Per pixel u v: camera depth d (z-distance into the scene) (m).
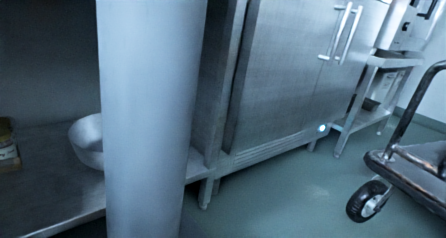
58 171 0.759
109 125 0.377
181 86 0.362
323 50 0.982
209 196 0.962
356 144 1.771
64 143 0.889
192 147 1.005
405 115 0.916
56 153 0.833
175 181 0.442
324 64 1.034
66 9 0.897
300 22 0.816
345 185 1.295
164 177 0.418
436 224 1.136
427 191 0.830
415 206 1.232
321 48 0.966
